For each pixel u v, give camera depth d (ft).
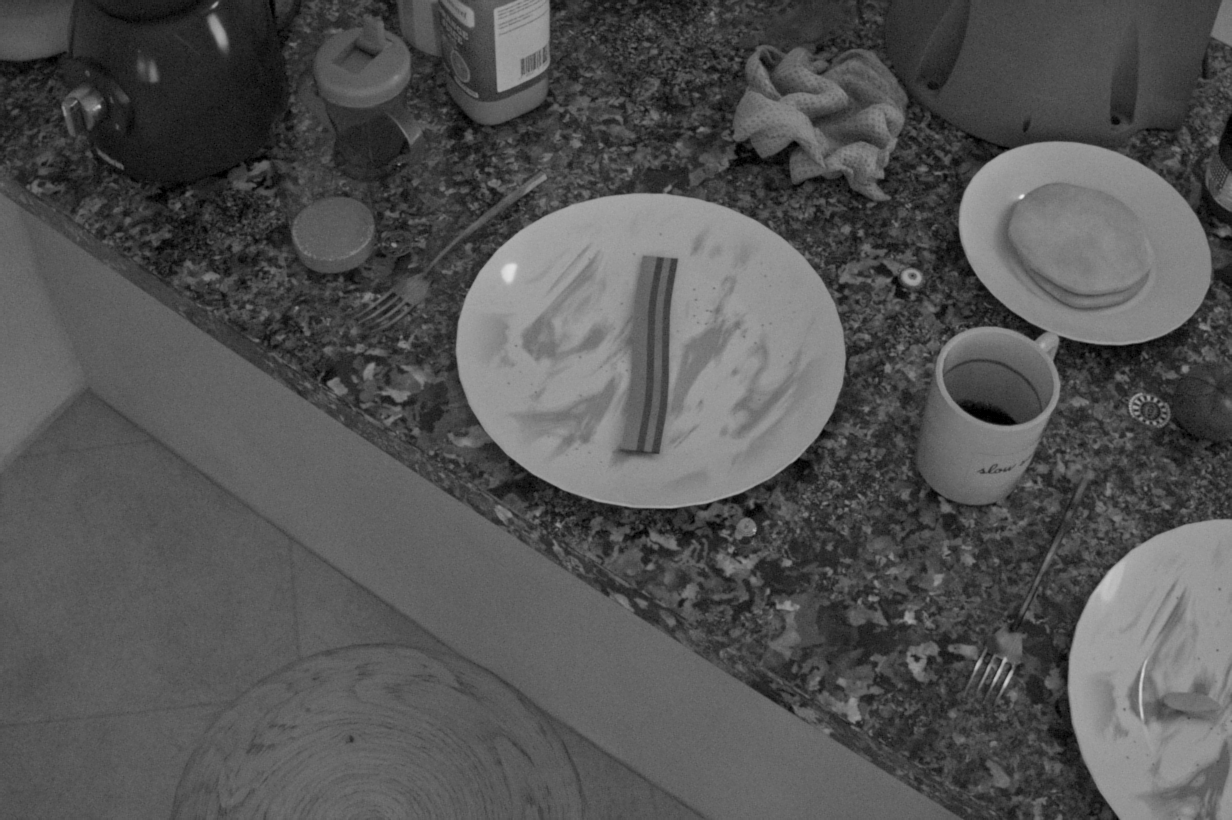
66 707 6.344
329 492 6.152
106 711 6.344
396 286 3.830
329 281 3.845
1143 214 4.010
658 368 3.690
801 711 3.324
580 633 5.600
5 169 4.040
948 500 3.539
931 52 4.193
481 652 6.355
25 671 6.428
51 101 4.186
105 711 6.344
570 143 4.124
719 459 3.541
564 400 3.645
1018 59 4.000
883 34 4.403
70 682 6.410
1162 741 3.191
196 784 4.019
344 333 3.757
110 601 6.636
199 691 6.417
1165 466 3.604
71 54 3.788
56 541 6.793
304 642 6.565
